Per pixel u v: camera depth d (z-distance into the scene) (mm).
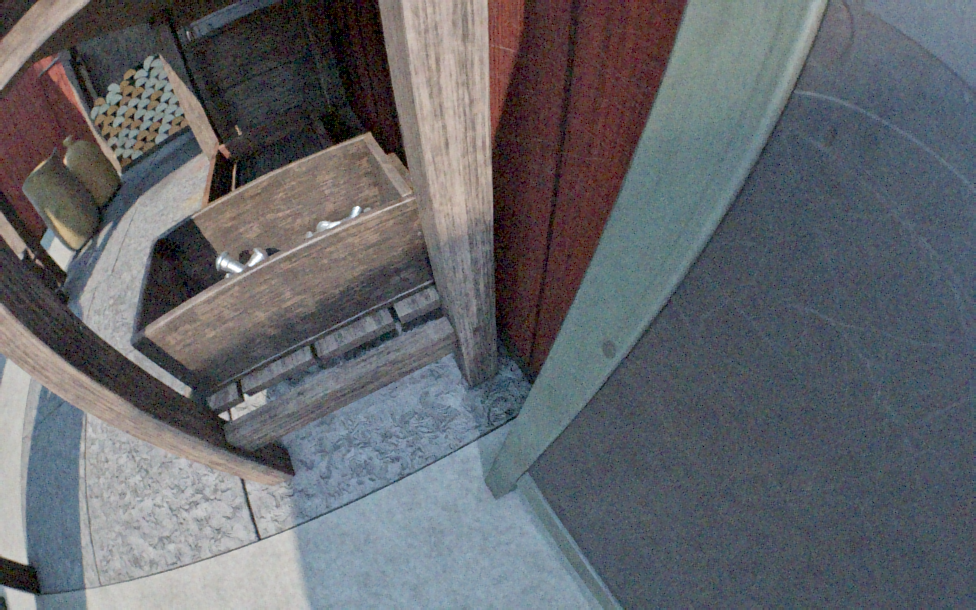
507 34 257
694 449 132
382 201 554
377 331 462
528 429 281
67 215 831
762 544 103
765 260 85
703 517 135
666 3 129
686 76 80
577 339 179
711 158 86
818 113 55
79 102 962
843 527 67
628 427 171
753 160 76
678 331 125
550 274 411
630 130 206
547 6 191
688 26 71
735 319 101
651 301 127
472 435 584
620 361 159
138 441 515
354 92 1091
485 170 284
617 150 226
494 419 601
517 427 302
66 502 346
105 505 394
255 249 449
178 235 382
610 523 219
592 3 168
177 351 305
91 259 941
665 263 115
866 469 61
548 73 233
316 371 654
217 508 466
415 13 158
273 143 818
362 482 529
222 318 322
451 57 193
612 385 173
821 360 75
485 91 226
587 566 276
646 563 190
